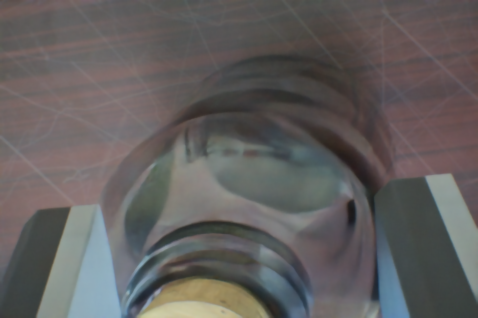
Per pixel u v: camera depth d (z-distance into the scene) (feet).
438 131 0.645
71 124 0.672
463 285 0.332
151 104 0.662
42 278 0.363
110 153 0.674
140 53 0.655
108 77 0.661
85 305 0.370
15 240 0.698
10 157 0.683
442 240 0.361
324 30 0.637
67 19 0.655
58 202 0.687
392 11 0.630
